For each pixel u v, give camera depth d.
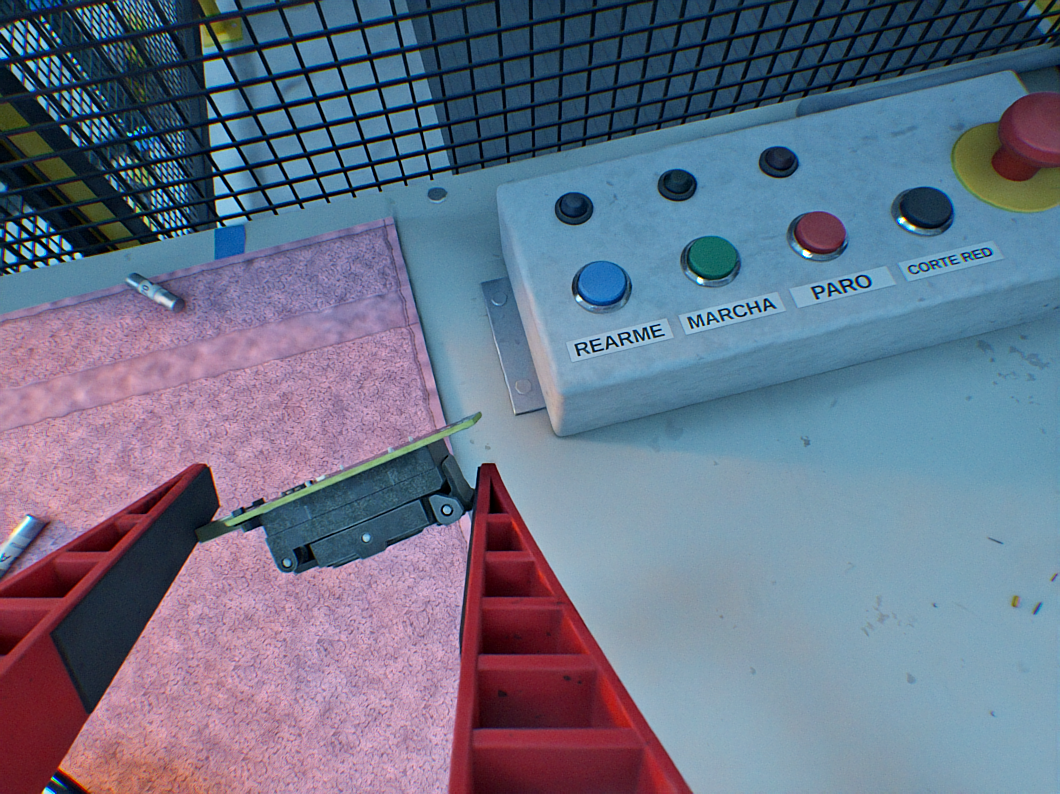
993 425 0.345
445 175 1.447
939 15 0.458
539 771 0.100
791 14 0.428
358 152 1.482
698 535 0.330
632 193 0.335
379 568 0.327
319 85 1.566
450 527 0.333
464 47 1.587
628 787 0.102
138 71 0.356
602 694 0.110
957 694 0.298
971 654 0.304
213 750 0.298
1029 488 0.332
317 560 0.162
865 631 0.310
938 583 0.316
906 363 0.360
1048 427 0.343
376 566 0.327
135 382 0.372
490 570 0.141
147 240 0.924
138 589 0.147
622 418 0.345
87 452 0.357
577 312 0.310
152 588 0.153
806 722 0.296
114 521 0.154
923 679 0.301
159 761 0.297
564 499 0.340
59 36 0.857
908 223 0.317
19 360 0.380
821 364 0.343
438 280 0.394
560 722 0.118
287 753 0.296
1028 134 0.301
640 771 0.100
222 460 0.352
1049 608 0.310
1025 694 0.297
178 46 0.351
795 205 0.328
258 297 0.389
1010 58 0.418
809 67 0.471
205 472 0.179
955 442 0.342
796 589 0.318
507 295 0.384
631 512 0.336
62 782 0.233
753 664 0.306
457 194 0.418
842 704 0.298
